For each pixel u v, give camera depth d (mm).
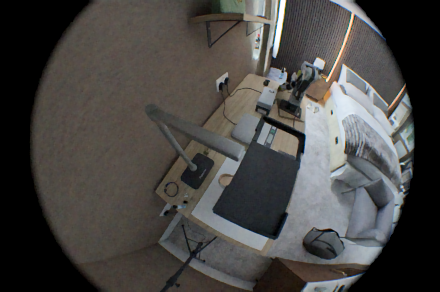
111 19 70
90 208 175
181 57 333
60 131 79
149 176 448
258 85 909
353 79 984
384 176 415
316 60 1387
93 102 149
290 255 713
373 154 531
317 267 379
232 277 629
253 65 1111
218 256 799
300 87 544
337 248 358
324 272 256
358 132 682
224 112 738
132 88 239
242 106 764
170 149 526
